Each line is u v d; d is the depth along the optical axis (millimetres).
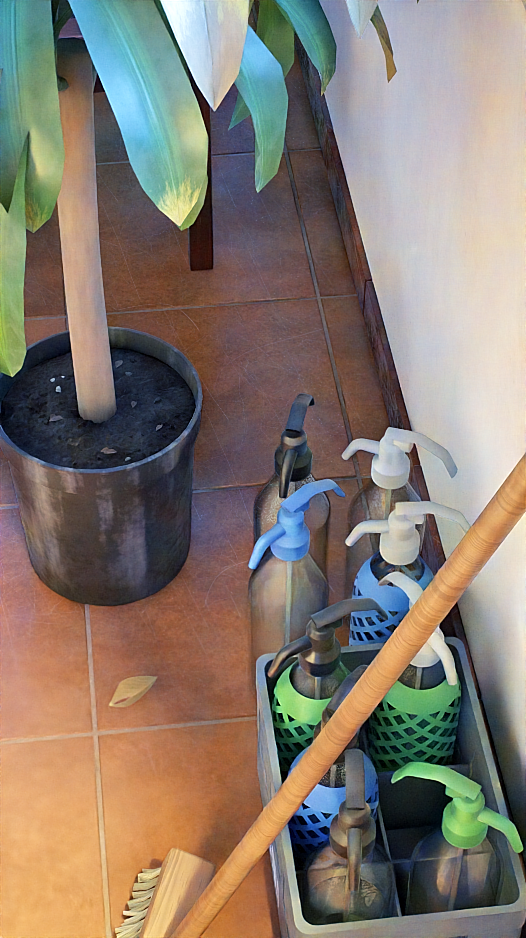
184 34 1268
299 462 1951
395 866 1776
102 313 1924
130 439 2025
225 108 2932
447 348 2008
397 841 1921
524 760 1790
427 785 1874
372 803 1734
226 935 1844
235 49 1292
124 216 2720
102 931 1845
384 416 2407
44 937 1840
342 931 1630
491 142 1708
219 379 2457
